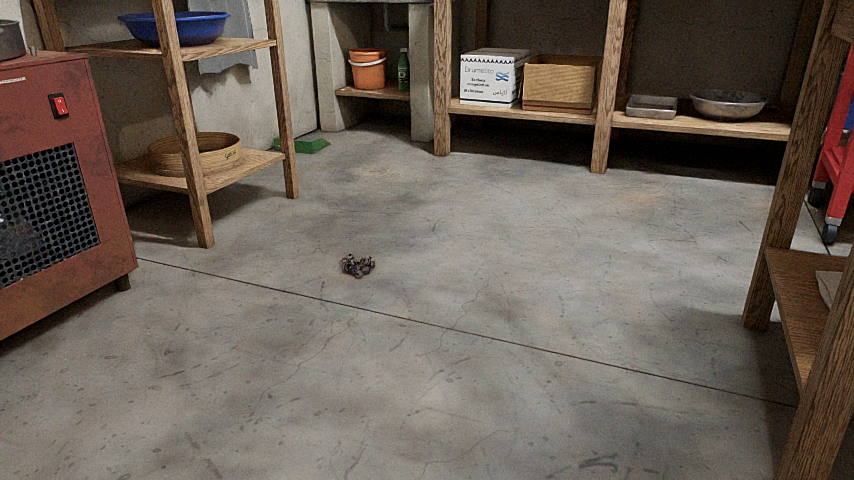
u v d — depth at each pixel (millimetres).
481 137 3009
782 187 1238
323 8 2868
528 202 2155
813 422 806
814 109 1160
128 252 1530
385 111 3472
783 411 1125
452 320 1427
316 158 2687
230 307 1490
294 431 1085
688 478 978
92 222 1422
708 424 1094
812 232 1891
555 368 1252
